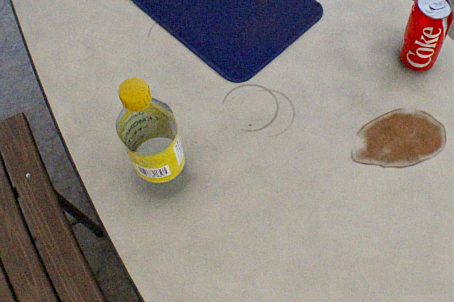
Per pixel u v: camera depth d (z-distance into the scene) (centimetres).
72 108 74.6
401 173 65.0
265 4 86.4
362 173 65.6
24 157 99.3
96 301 78.6
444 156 65.9
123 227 61.9
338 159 67.3
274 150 68.9
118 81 77.7
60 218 90.2
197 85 76.7
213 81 77.1
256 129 71.3
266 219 62.1
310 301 54.0
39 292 79.2
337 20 83.7
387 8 84.9
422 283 53.8
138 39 83.1
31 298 78.1
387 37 80.8
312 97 74.3
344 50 79.6
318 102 73.7
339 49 79.8
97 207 63.8
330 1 86.6
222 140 70.4
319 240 59.6
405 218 60.4
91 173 67.3
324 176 65.8
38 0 90.1
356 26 82.7
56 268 82.9
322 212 62.2
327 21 83.7
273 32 82.4
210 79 77.4
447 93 72.9
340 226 60.7
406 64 75.6
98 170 67.7
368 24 82.8
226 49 80.6
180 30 83.6
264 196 64.4
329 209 62.4
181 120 72.8
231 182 66.0
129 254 59.3
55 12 87.9
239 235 60.8
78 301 78.4
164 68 79.1
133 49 81.8
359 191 63.8
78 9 88.1
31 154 99.8
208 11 86.0
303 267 57.2
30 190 94.1
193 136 71.0
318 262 57.5
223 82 76.9
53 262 83.7
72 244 86.5
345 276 55.9
